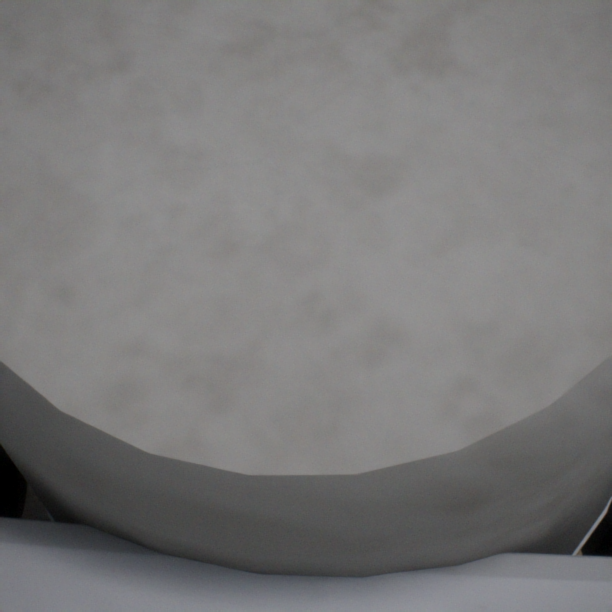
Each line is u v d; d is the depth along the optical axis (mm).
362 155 87
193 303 82
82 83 90
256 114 88
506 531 89
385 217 85
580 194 85
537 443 79
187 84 90
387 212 85
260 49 91
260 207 85
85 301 83
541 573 91
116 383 80
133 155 88
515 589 88
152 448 78
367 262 83
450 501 79
